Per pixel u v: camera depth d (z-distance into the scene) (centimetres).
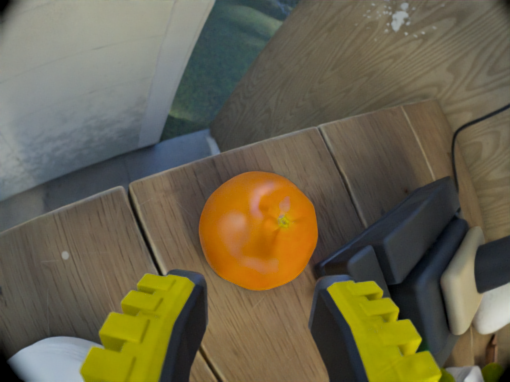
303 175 21.5
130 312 6.5
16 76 35.2
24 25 26.5
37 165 69.3
